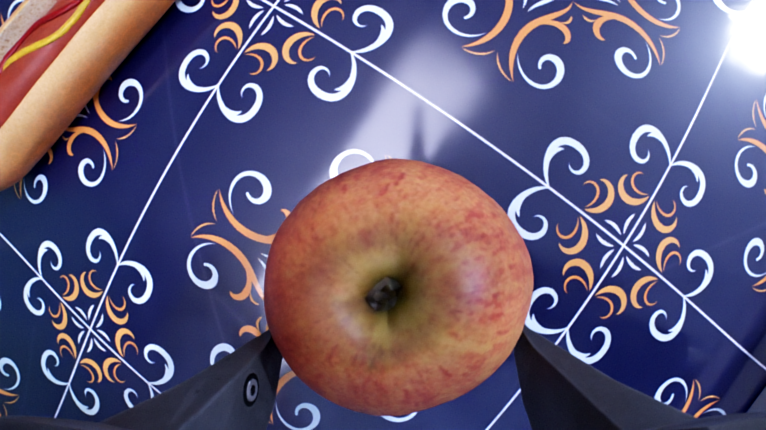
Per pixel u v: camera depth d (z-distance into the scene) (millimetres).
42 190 160
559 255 150
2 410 167
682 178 146
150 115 156
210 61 154
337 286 89
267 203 154
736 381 147
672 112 145
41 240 161
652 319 149
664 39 144
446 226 90
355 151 152
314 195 102
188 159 155
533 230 150
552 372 95
